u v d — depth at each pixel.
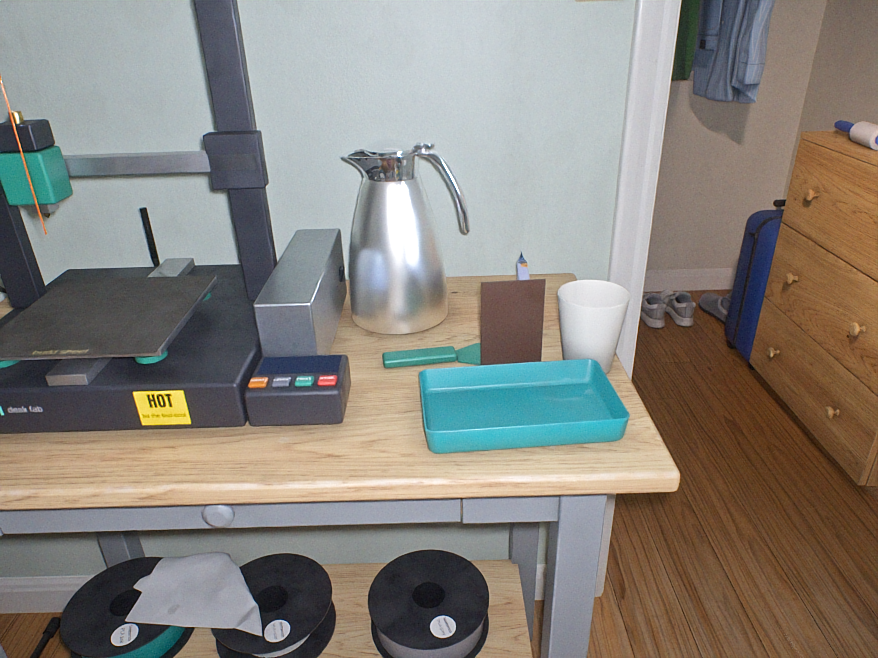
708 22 1.985
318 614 1.033
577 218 1.008
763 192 2.627
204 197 0.989
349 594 1.146
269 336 0.702
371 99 0.924
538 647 1.288
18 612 1.399
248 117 0.708
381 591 1.070
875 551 1.481
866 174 1.523
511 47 0.893
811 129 2.419
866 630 1.300
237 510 0.682
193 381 0.640
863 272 1.554
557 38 0.888
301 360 0.695
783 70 2.411
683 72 1.917
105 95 0.920
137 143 0.951
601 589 1.383
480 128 0.944
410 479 0.594
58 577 1.365
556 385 0.724
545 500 0.678
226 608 1.045
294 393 0.641
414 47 0.893
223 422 0.656
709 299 2.589
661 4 0.860
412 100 0.925
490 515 0.687
